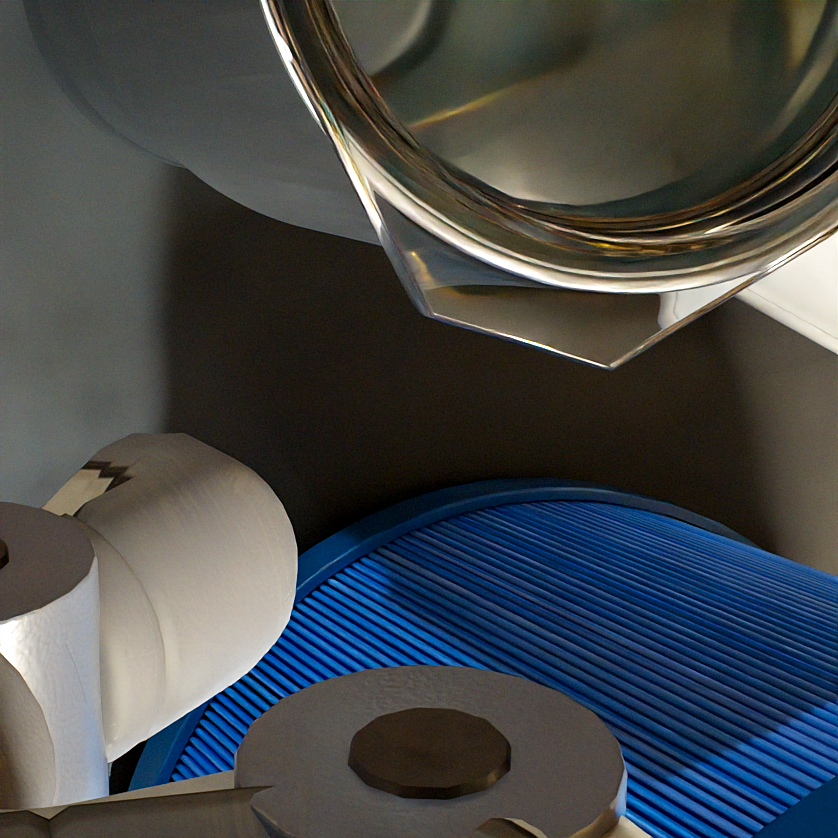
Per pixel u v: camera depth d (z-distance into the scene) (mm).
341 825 106
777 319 519
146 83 372
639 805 344
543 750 111
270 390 508
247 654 168
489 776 109
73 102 482
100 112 467
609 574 436
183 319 500
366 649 451
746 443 546
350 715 114
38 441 493
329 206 335
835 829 305
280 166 334
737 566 437
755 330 544
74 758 154
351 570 491
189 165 393
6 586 150
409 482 521
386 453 518
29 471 493
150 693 159
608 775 109
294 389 510
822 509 555
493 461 527
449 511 500
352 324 512
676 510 517
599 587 430
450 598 452
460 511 500
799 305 527
